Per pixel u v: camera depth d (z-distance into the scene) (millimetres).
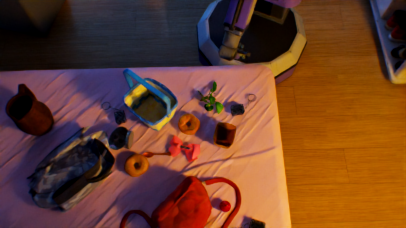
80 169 1368
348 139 2047
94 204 1364
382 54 2256
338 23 2346
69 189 1311
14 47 2293
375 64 2229
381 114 2104
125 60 2251
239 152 1437
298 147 2031
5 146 1456
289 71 2053
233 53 1677
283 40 2001
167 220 1252
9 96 1541
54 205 1331
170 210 1265
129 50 2279
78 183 1322
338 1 2413
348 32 2319
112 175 1408
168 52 2272
